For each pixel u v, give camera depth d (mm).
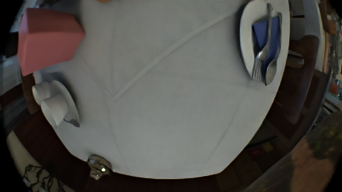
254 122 259
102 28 123
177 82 181
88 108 185
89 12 102
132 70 162
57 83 130
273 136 1918
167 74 173
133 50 149
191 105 204
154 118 209
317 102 225
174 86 183
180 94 191
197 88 189
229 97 205
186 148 266
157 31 141
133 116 203
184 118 216
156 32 141
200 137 250
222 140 271
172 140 244
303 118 350
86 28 115
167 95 189
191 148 268
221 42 156
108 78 163
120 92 176
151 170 324
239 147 313
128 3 112
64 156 514
